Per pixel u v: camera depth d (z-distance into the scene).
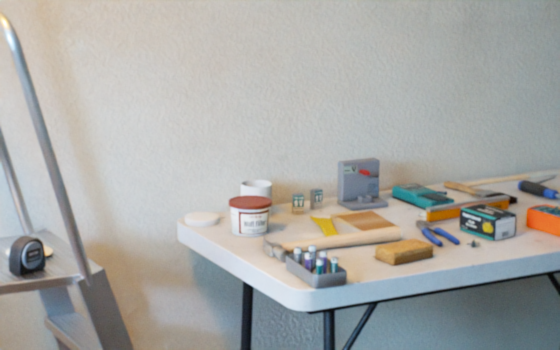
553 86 4.139
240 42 3.679
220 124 3.702
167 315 3.751
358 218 3.692
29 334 3.594
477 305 4.184
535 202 3.851
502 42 4.030
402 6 3.864
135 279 3.689
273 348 3.913
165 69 3.604
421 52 3.921
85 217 3.594
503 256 3.420
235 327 3.847
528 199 3.877
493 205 3.730
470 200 3.707
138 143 3.614
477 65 4.009
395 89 3.909
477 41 3.993
